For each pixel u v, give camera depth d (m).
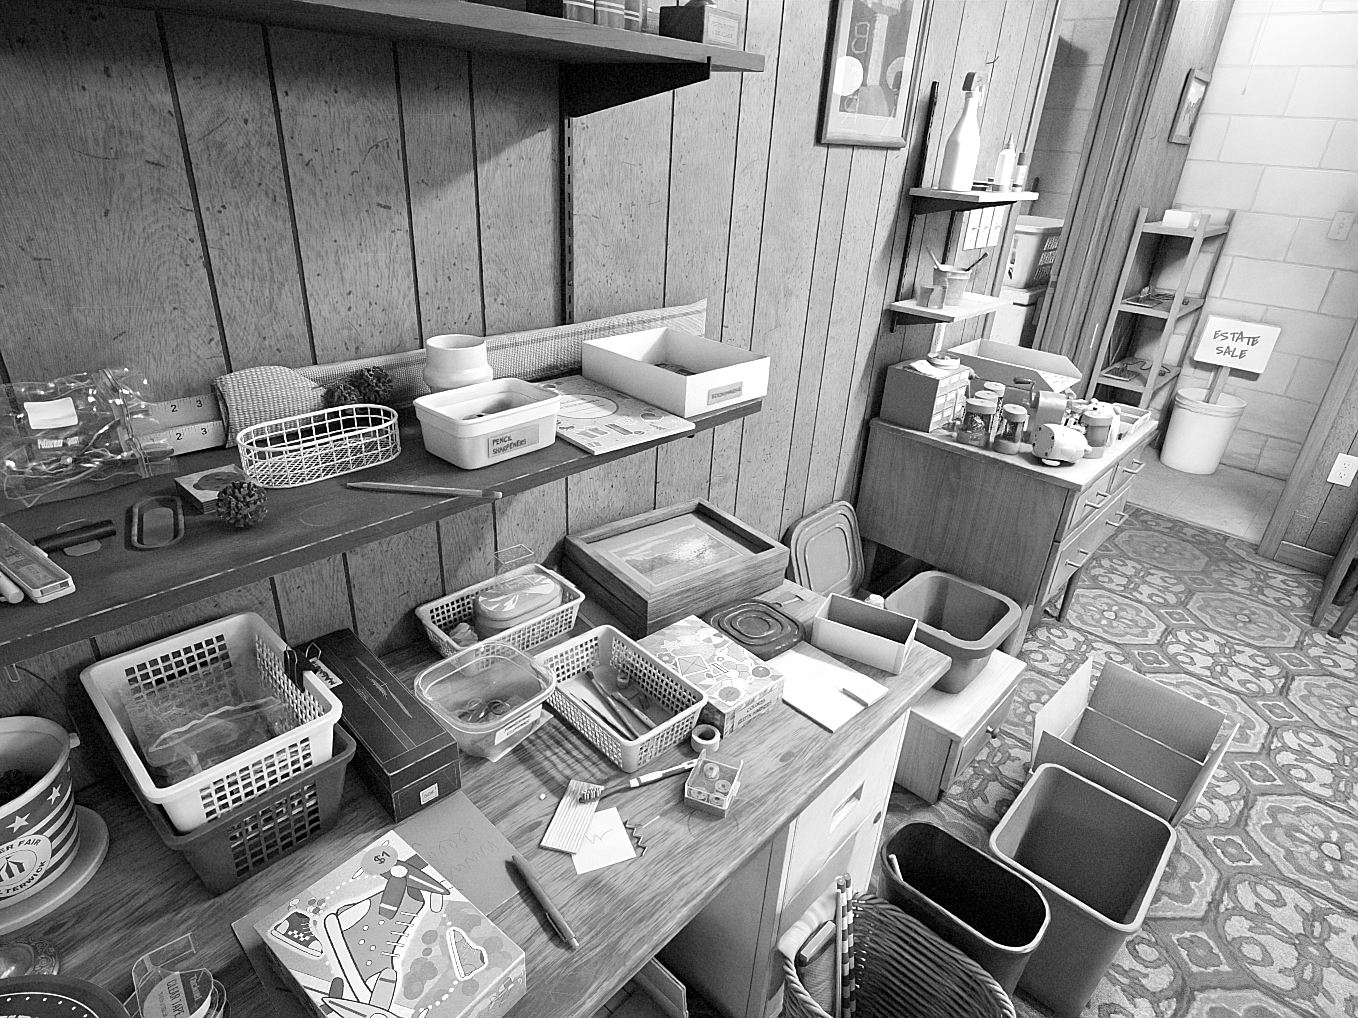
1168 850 1.403
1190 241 3.871
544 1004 0.744
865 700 1.159
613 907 0.842
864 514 2.269
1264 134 3.559
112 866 0.849
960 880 1.273
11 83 0.696
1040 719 1.676
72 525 0.675
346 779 0.980
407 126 0.970
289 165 0.886
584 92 1.088
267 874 0.852
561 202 1.175
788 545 2.021
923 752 1.822
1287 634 2.612
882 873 1.225
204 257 0.856
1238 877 1.708
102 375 0.789
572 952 0.793
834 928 1.144
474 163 1.055
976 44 1.931
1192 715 1.750
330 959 0.707
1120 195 3.099
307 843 0.888
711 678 1.122
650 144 1.269
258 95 0.841
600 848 0.909
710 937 1.329
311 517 0.761
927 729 1.795
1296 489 2.985
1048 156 4.187
